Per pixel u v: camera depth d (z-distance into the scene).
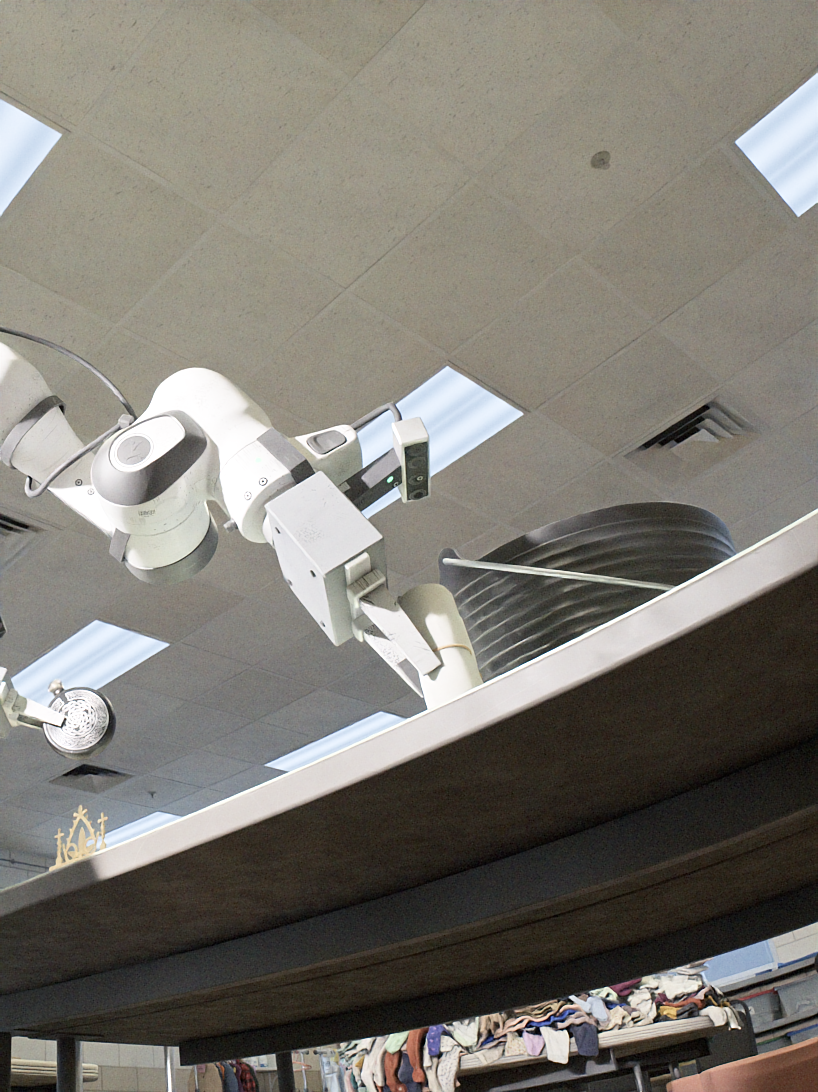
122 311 3.317
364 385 3.584
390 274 3.169
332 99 2.680
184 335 3.400
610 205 2.926
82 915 0.858
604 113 2.677
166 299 3.272
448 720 0.542
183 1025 1.519
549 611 0.764
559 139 2.751
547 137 2.748
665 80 2.579
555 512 4.213
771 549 0.415
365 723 6.000
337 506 0.678
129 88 2.672
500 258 3.104
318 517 0.677
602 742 0.543
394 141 2.780
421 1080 2.630
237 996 1.270
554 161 2.810
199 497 0.808
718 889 0.905
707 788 0.614
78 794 7.025
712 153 2.758
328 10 2.480
